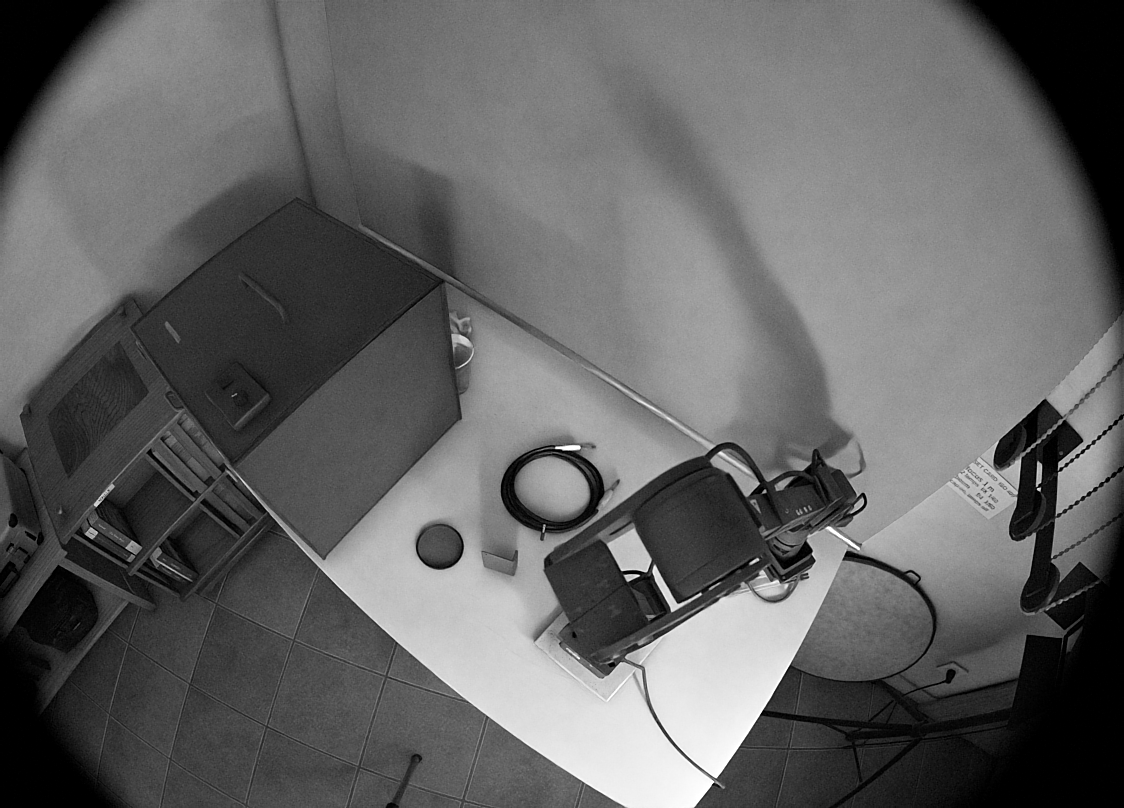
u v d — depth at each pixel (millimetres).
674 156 602
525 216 856
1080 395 471
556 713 732
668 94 541
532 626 810
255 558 1498
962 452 569
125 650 1244
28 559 834
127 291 1182
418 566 852
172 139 1039
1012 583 756
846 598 1133
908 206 438
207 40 921
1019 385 447
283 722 1226
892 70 347
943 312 482
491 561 816
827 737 1253
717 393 852
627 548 889
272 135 1322
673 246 708
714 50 461
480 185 868
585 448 981
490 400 1034
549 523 897
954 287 453
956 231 411
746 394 808
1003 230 365
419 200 1009
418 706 1307
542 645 780
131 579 1306
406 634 788
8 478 843
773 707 1323
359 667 1354
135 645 1263
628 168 660
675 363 871
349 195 1465
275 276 703
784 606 834
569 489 944
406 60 741
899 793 1096
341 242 744
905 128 381
